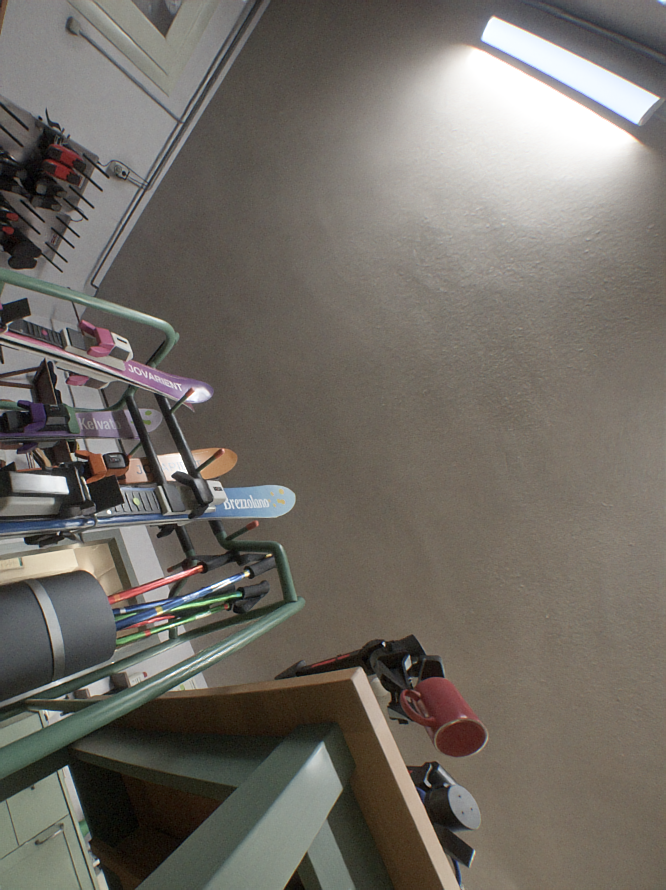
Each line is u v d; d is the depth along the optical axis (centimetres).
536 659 127.6
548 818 122.0
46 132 216.5
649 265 96.4
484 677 142.1
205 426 267.5
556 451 121.3
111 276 353.4
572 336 114.2
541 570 126.6
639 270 98.4
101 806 69.8
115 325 350.4
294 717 41.1
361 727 34.7
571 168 107.3
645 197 94.7
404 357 162.8
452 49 127.9
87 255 333.1
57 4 165.4
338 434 192.9
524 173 117.8
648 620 102.4
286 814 26.7
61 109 213.7
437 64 133.0
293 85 187.1
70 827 144.1
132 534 315.2
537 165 114.4
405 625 169.3
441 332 149.1
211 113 238.2
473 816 43.5
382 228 162.3
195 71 217.5
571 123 105.1
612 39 89.8
